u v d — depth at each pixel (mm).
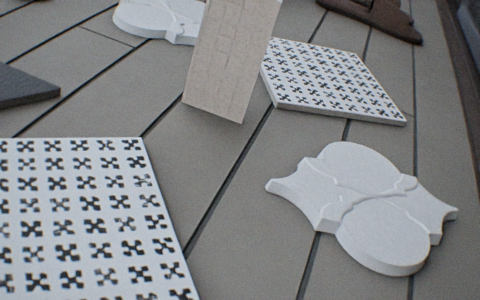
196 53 529
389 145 618
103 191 403
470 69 1005
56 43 599
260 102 614
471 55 1101
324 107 628
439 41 1095
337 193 484
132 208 397
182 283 350
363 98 684
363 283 411
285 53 734
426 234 468
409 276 437
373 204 485
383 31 1003
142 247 367
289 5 965
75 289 319
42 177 394
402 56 916
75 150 433
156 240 376
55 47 590
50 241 345
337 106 641
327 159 528
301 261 414
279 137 561
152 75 596
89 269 336
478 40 1070
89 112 502
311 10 979
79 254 344
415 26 1132
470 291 434
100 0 743
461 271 455
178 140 505
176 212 422
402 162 593
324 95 656
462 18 1309
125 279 338
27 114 470
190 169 473
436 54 1001
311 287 393
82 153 433
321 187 485
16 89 480
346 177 510
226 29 507
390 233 455
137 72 593
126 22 670
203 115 555
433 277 439
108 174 421
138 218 390
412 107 736
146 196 412
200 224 423
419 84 824
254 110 594
